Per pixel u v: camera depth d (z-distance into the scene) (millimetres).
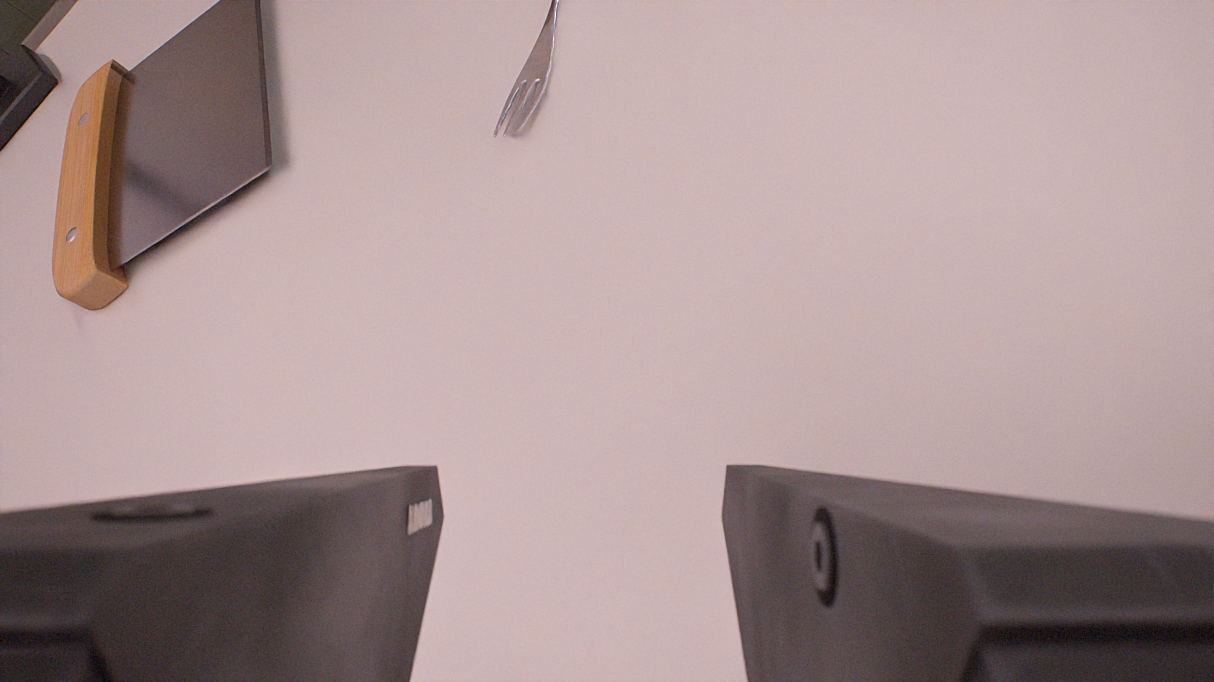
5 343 460
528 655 249
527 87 345
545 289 302
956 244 240
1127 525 57
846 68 282
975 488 213
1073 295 220
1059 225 229
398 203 358
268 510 68
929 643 51
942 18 272
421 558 125
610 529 253
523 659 249
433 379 309
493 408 291
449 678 258
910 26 277
